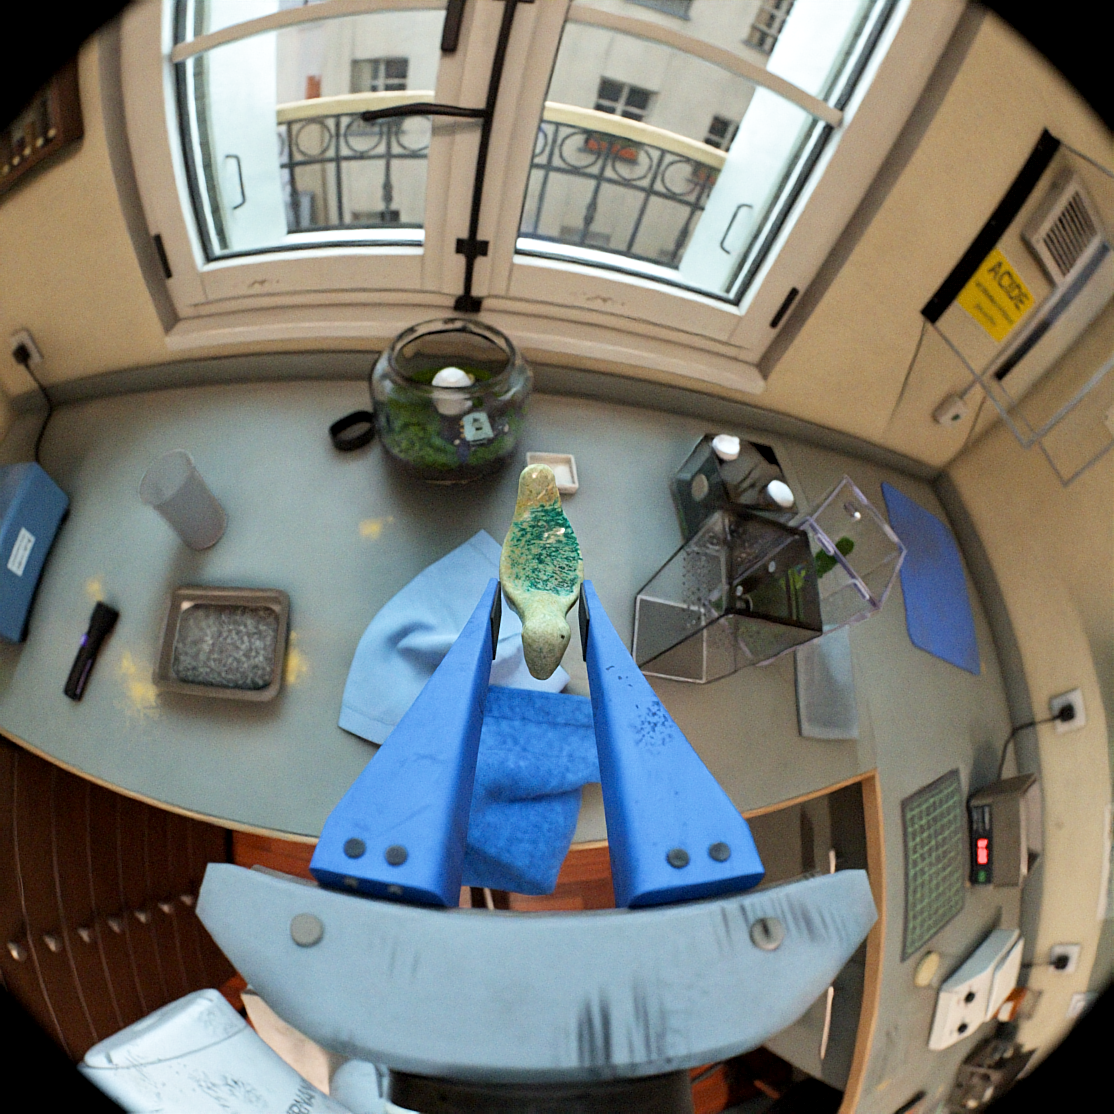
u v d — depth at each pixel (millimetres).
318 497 473
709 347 634
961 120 151
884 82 169
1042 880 304
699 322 568
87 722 265
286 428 511
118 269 295
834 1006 347
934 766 468
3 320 210
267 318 479
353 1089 149
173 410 483
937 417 650
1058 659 466
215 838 715
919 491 822
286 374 552
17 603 244
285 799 314
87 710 271
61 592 312
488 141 308
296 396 542
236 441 484
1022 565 594
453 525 496
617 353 589
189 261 357
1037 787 346
